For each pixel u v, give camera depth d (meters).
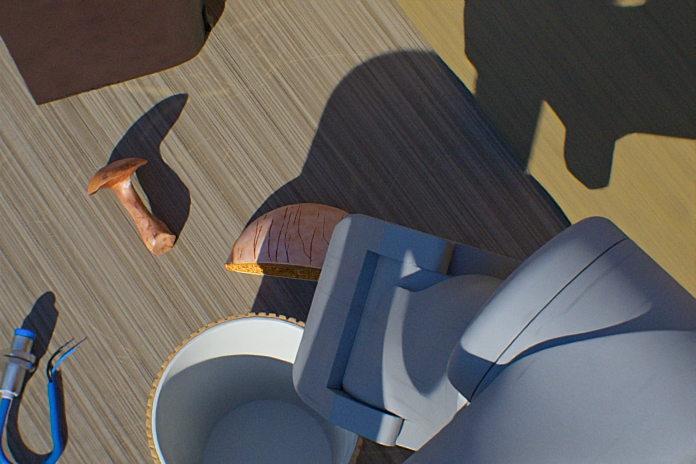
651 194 0.836
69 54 0.956
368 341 0.682
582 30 0.794
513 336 0.468
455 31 0.956
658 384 0.456
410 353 0.635
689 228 0.818
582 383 0.457
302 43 1.015
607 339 0.460
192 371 0.864
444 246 0.669
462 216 0.978
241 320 0.844
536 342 0.466
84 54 0.962
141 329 0.959
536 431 0.452
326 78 1.007
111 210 0.982
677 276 0.870
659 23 0.716
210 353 0.864
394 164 0.989
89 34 0.942
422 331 0.632
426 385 0.616
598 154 0.869
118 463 0.935
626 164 0.843
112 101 1.004
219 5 1.023
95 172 0.990
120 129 0.998
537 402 0.455
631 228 0.889
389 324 0.665
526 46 0.871
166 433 0.850
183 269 0.970
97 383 0.949
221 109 1.002
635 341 0.460
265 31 1.017
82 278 0.969
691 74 0.717
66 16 0.917
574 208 0.951
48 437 0.940
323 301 0.736
